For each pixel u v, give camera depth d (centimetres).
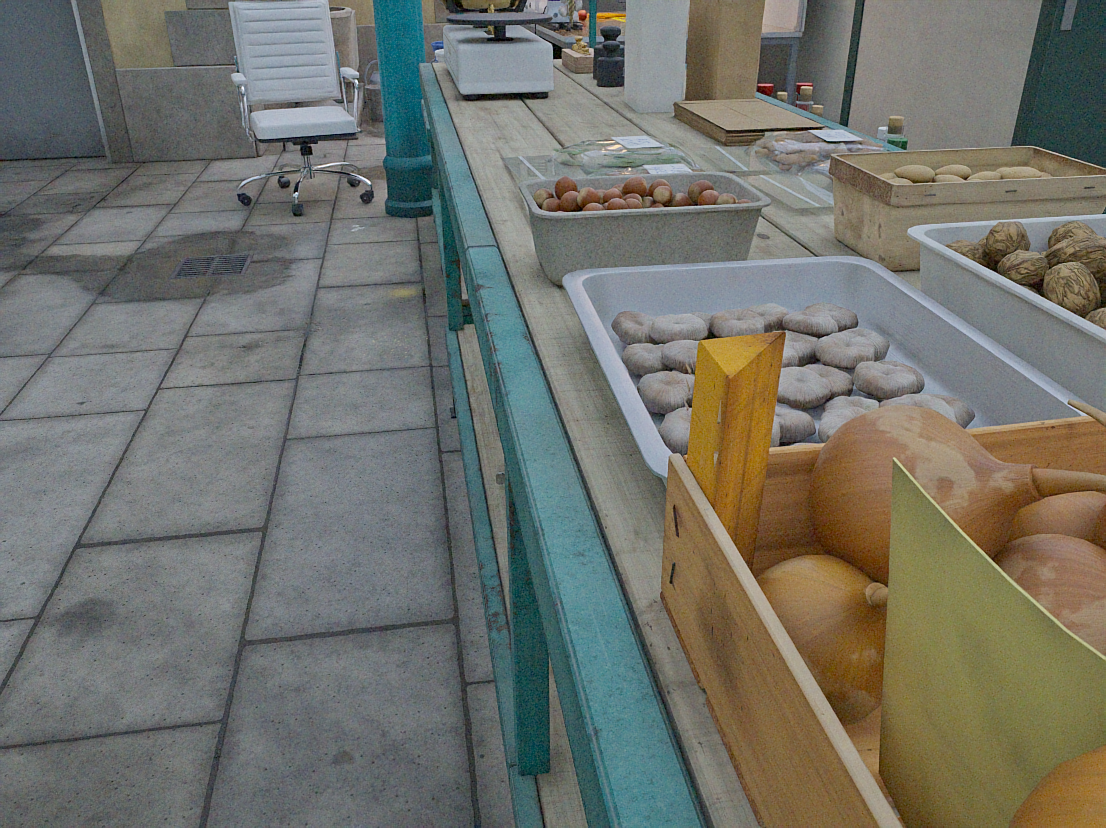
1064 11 291.7
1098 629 27.9
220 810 138.1
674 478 34.0
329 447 238.4
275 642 171.6
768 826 27.1
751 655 27.3
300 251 392.8
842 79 477.1
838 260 65.1
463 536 202.0
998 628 19.7
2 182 515.8
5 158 568.2
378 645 170.6
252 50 451.4
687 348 54.9
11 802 139.6
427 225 427.8
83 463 232.0
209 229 424.9
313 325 315.6
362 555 196.0
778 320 60.9
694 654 33.4
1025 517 34.3
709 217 70.0
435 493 218.0
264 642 171.6
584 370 58.2
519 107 153.5
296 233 417.7
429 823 135.8
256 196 480.8
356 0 813.2
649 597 37.9
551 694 123.9
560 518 43.1
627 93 155.4
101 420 253.1
